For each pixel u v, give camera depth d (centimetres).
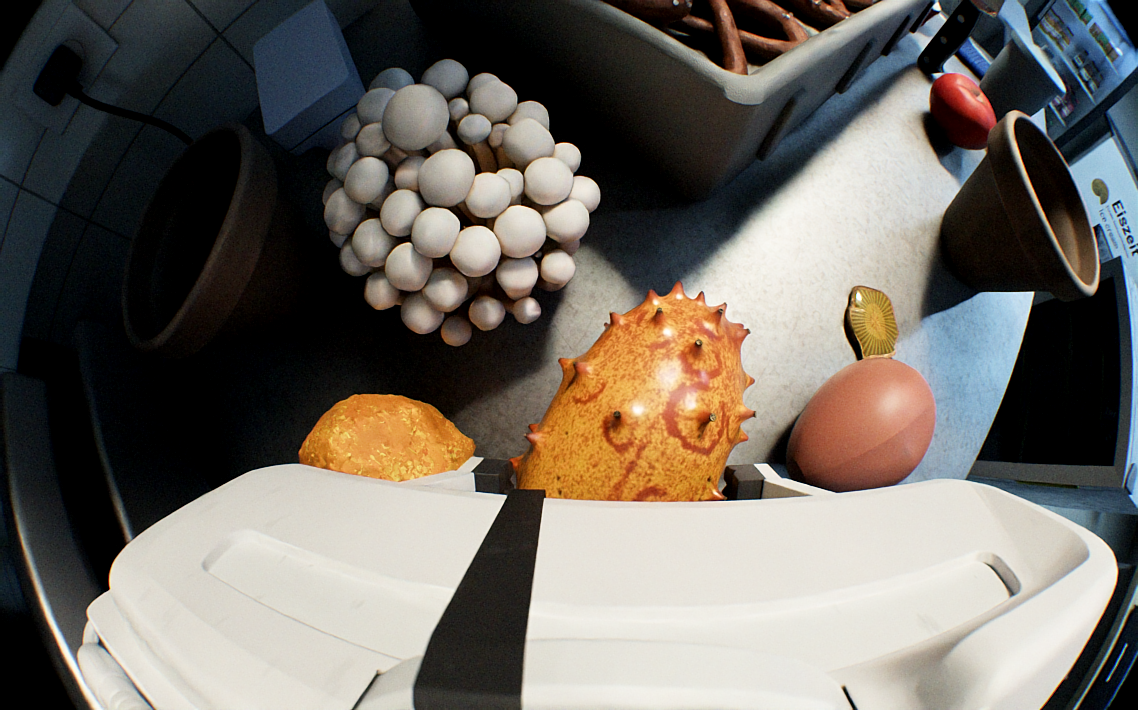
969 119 14.8
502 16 16.1
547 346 19.1
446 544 6.4
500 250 12.8
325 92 15.9
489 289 17.7
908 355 17.6
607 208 19.9
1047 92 10.0
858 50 13.5
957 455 16.4
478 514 7.6
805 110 17.3
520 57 19.1
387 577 5.3
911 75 20.3
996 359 16.9
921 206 18.7
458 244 12.3
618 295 19.2
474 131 13.2
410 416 13.9
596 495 11.1
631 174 20.1
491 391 19.0
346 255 13.9
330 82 15.9
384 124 11.3
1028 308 16.9
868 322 17.5
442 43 22.9
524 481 12.9
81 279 16.4
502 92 13.2
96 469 9.9
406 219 12.1
